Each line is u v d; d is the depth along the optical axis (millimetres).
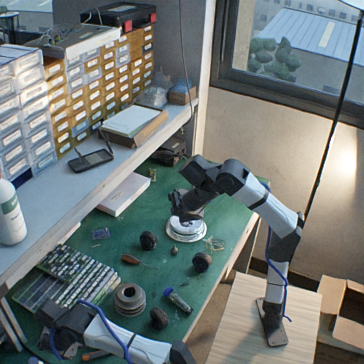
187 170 948
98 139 1411
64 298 1160
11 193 892
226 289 2260
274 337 1170
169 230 1493
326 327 1730
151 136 1444
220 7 1581
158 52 1730
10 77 978
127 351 718
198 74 1702
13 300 1187
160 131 1489
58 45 1107
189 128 1840
